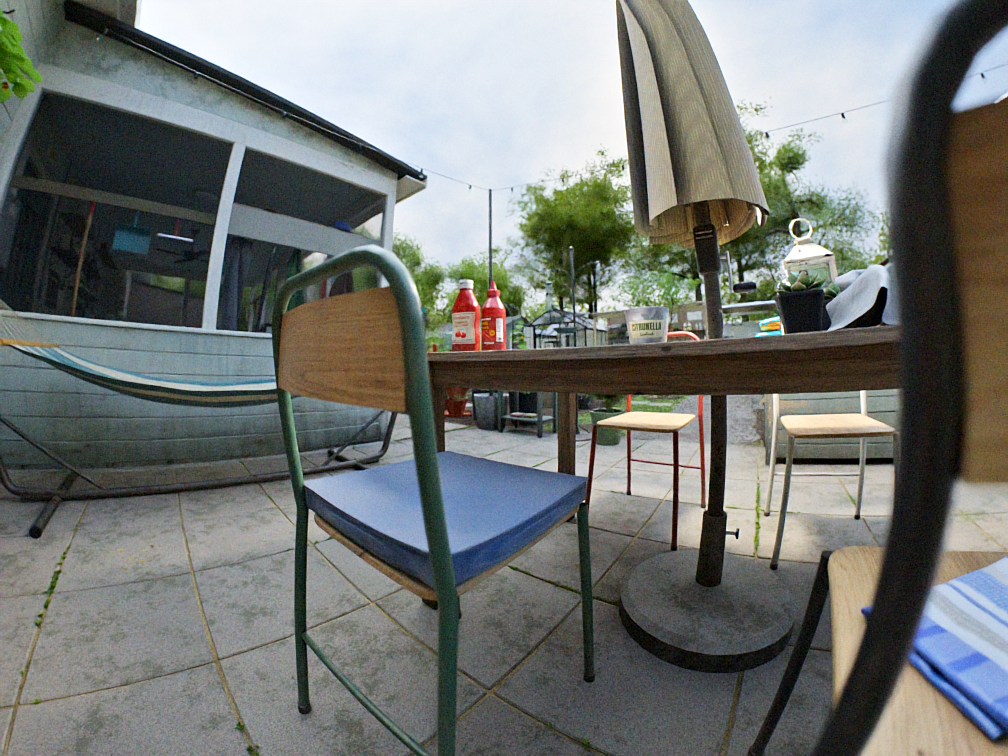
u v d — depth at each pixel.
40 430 1.102
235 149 2.132
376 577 0.948
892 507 0.073
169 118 1.743
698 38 0.788
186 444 1.767
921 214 0.064
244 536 1.069
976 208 0.055
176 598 0.636
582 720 0.439
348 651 0.611
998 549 0.427
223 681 0.437
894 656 0.056
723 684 0.457
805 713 0.322
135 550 0.778
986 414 0.051
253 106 2.221
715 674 0.489
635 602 0.715
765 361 0.438
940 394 0.061
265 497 1.477
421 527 0.399
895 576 0.064
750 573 0.730
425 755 0.261
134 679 0.346
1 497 0.701
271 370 2.284
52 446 1.141
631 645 0.633
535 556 1.110
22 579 0.421
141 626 0.491
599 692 0.504
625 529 1.268
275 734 0.351
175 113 1.772
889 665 0.056
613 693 0.497
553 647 0.656
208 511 1.208
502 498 0.509
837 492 1.203
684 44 0.795
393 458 2.414
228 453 1.968
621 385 0.584
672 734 0.372
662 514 1.367
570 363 0.653
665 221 1.000
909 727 0.070
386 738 0.393
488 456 2.528
